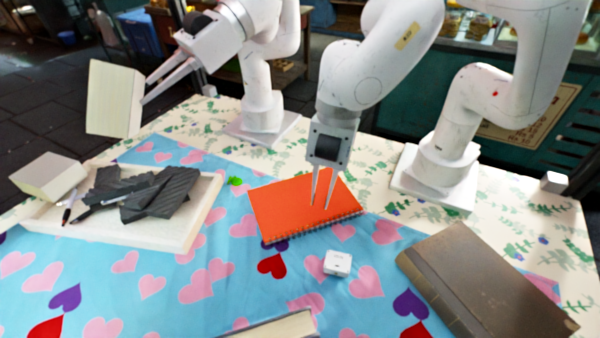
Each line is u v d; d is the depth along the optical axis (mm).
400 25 322
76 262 577
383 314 489
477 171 720
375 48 333
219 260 572
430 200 664
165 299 517
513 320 434
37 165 670
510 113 452
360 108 378
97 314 501
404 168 726
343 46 385
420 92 1895
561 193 670
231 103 1041
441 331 467
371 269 550
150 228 616
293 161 793
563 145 1668
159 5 2651
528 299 456
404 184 691
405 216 642
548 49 355
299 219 625
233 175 756
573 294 506
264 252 583
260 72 760
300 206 653
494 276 486
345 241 597
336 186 698
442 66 1728
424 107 1946
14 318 500
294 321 336
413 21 320
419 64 1787
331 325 478
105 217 642
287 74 2851
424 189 678
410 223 628
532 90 405
